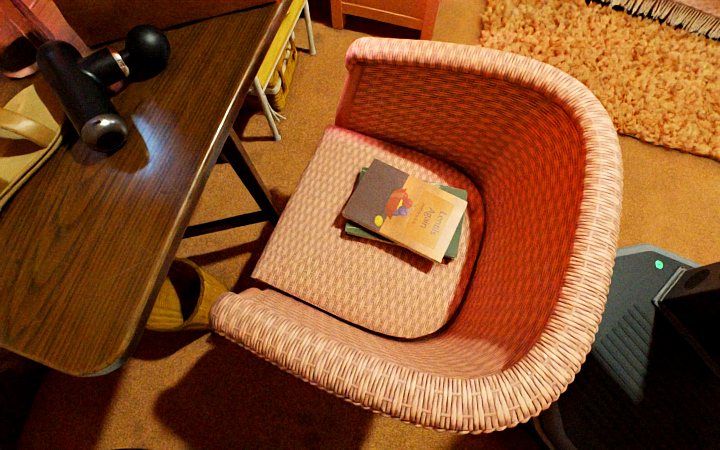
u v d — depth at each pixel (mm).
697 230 1183
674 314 806
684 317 784
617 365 787
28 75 422
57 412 956
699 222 1194
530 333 446
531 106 587
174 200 370
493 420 382
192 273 998
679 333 811
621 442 732
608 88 1338
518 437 967
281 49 1086
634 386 772
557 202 526
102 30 420
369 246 704
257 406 982
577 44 1414
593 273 413
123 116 403
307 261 696
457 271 701
